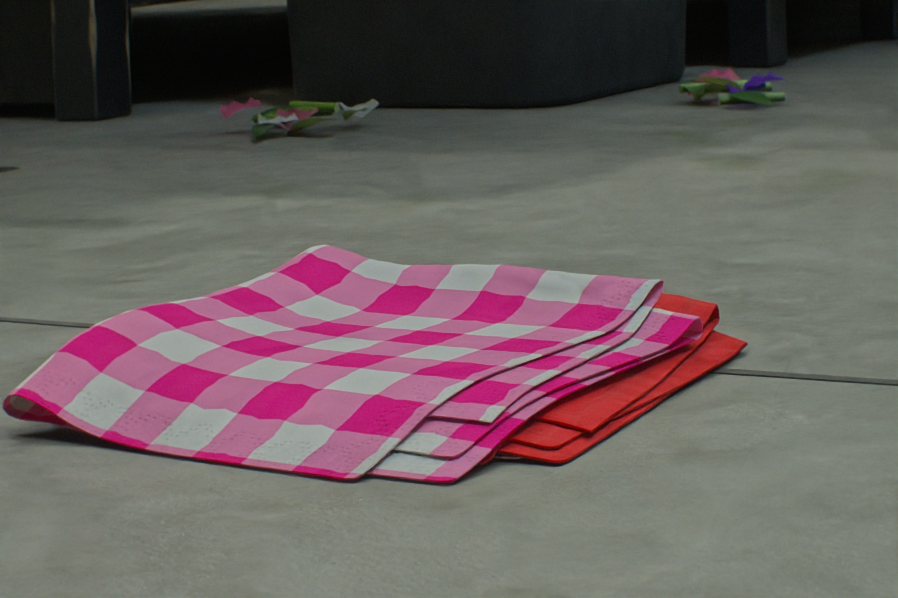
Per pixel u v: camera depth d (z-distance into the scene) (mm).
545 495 564
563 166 1245
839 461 580
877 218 997
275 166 1319
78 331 823
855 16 2547
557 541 523
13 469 617
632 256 926
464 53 1606
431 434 604
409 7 1625
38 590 503
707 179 1159
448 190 1167
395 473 588
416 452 596
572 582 491
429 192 1163
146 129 1599
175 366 665
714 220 1015
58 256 1012
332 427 614
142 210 1155
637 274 882
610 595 481
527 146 1353
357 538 535
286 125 1488
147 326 687
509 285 729
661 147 1314
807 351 720
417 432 606
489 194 1143
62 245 1046
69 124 1678
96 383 658
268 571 511
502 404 612
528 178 1200
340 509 561
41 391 655
